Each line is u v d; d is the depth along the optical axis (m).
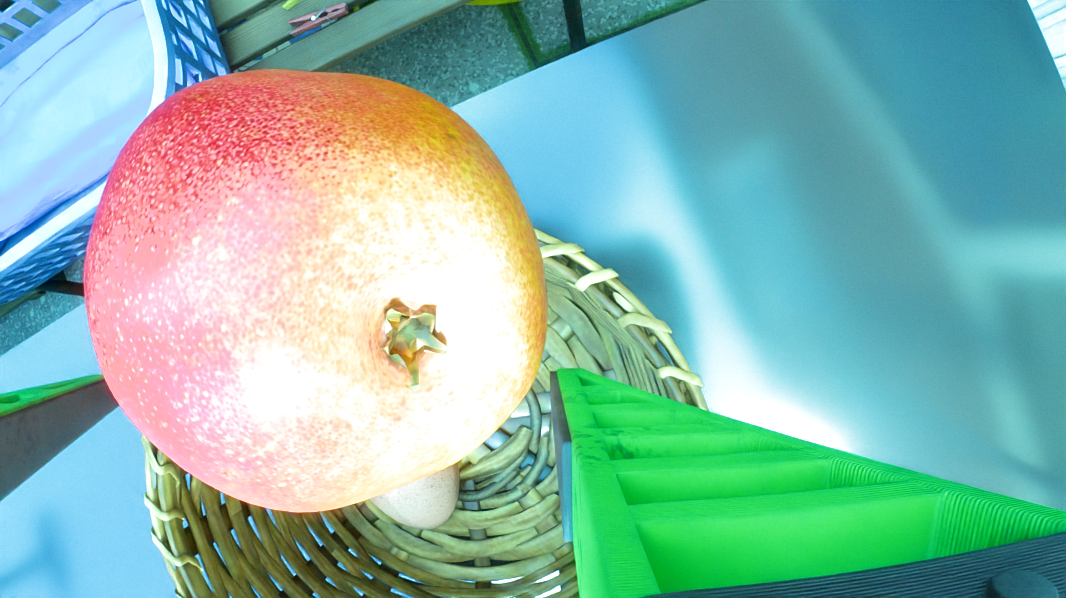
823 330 0.431
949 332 0.427
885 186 0.422
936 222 0.422
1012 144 0.415
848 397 0.433
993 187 0.418
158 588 0.465
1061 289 0.421
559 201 0.431
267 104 0.090
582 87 0.425
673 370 0.271
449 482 0.400
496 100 0.428
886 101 0.417
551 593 0.451
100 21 0.761
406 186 0.088
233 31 0.789
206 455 0.087
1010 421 0.429
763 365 0.434
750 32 0.418
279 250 0.080
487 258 0.094
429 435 0.096
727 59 0.420
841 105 0.419
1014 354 0.426
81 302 1.270
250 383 0.081
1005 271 0.422
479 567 0.444
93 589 0.468
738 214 0.427
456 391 0.096
